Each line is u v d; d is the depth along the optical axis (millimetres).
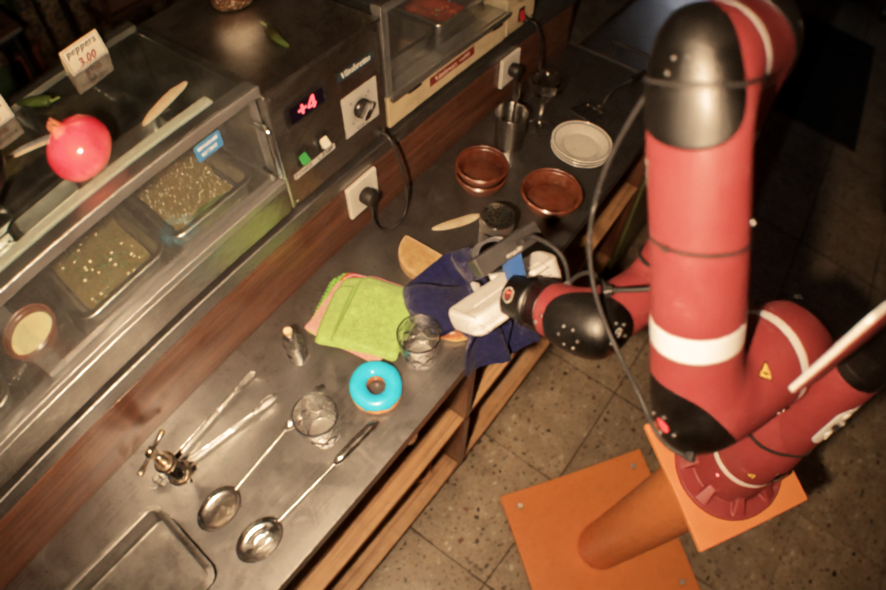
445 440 1369
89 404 814
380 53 973
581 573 1630
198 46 875
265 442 970
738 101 421
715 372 556
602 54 1620
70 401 771
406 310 1078
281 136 876
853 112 2886
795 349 618
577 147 1335
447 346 1071
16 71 2745
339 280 1149
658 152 486
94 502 900
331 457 956
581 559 1654
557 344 785
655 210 517
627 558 1420
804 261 2284
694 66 425
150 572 836
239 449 962
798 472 1779
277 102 827
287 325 1099
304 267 1122
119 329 793
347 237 1197
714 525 863
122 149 1006
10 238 904
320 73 868
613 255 2134
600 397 1965
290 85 829
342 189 1087
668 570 1620
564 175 1266
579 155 1319
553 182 1286
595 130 1353
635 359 2044
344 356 1062
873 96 3000
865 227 2397
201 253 865
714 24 411
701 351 544
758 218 2418
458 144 1369
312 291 1141
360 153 1099
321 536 882
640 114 1439
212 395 1018
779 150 2678
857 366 557
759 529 1681
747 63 417
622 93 1488
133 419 909
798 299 707
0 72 1831
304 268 1124
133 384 870
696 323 530
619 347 747
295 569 853
